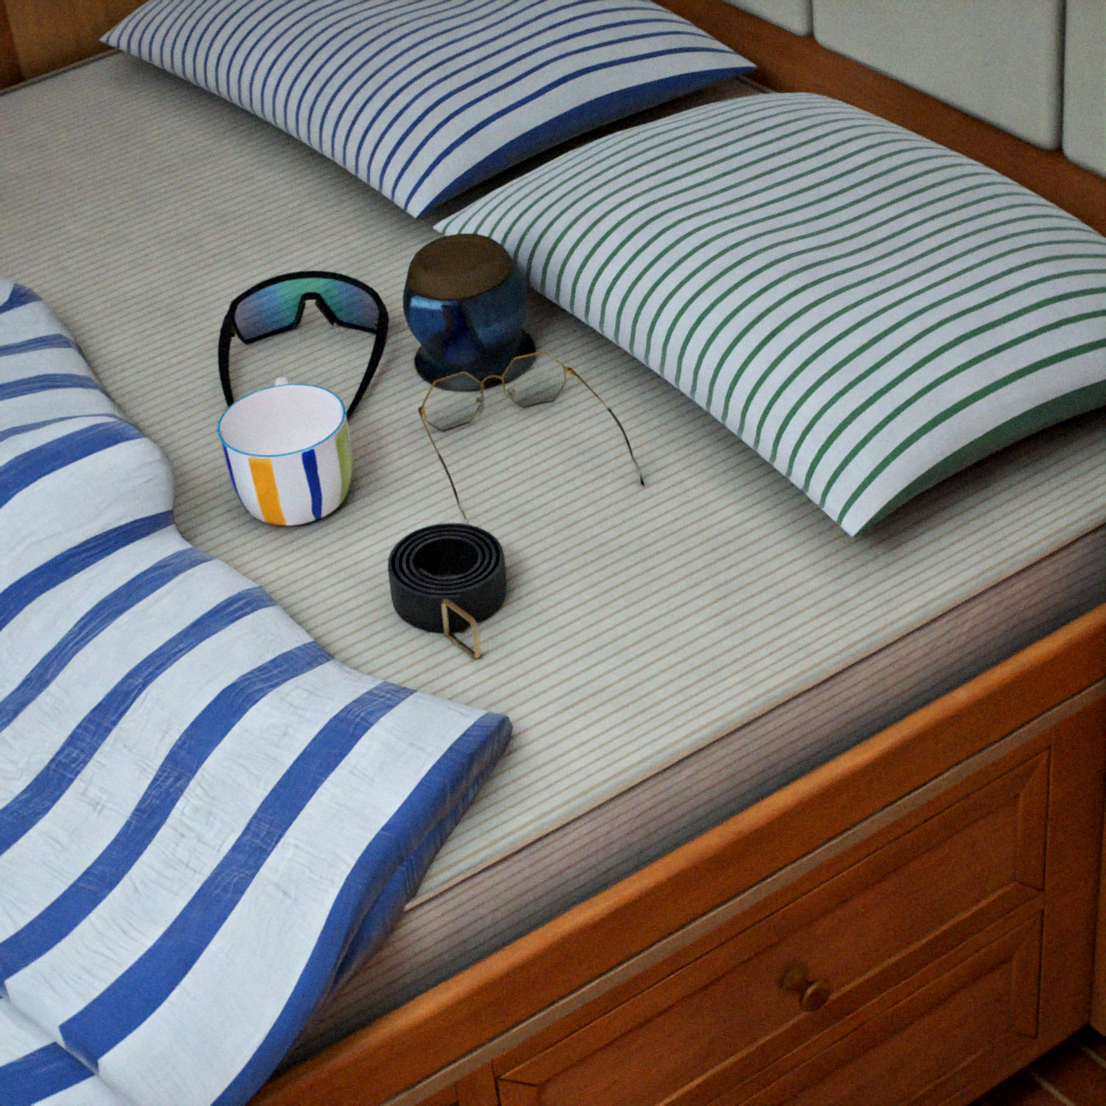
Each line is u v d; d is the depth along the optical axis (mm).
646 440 1958
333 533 1902
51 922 1530
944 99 2219
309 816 1587
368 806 1587
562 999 1670
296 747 1635
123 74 2626
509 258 2024
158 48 2533
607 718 1708
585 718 1709
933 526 1847
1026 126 2139
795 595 1795
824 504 1785
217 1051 1461
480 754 1638
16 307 2127
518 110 2273
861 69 2354
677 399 2001
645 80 2334
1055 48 2074
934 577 1805
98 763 1637
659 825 1700
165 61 2531
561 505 1900
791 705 1727
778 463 1828
